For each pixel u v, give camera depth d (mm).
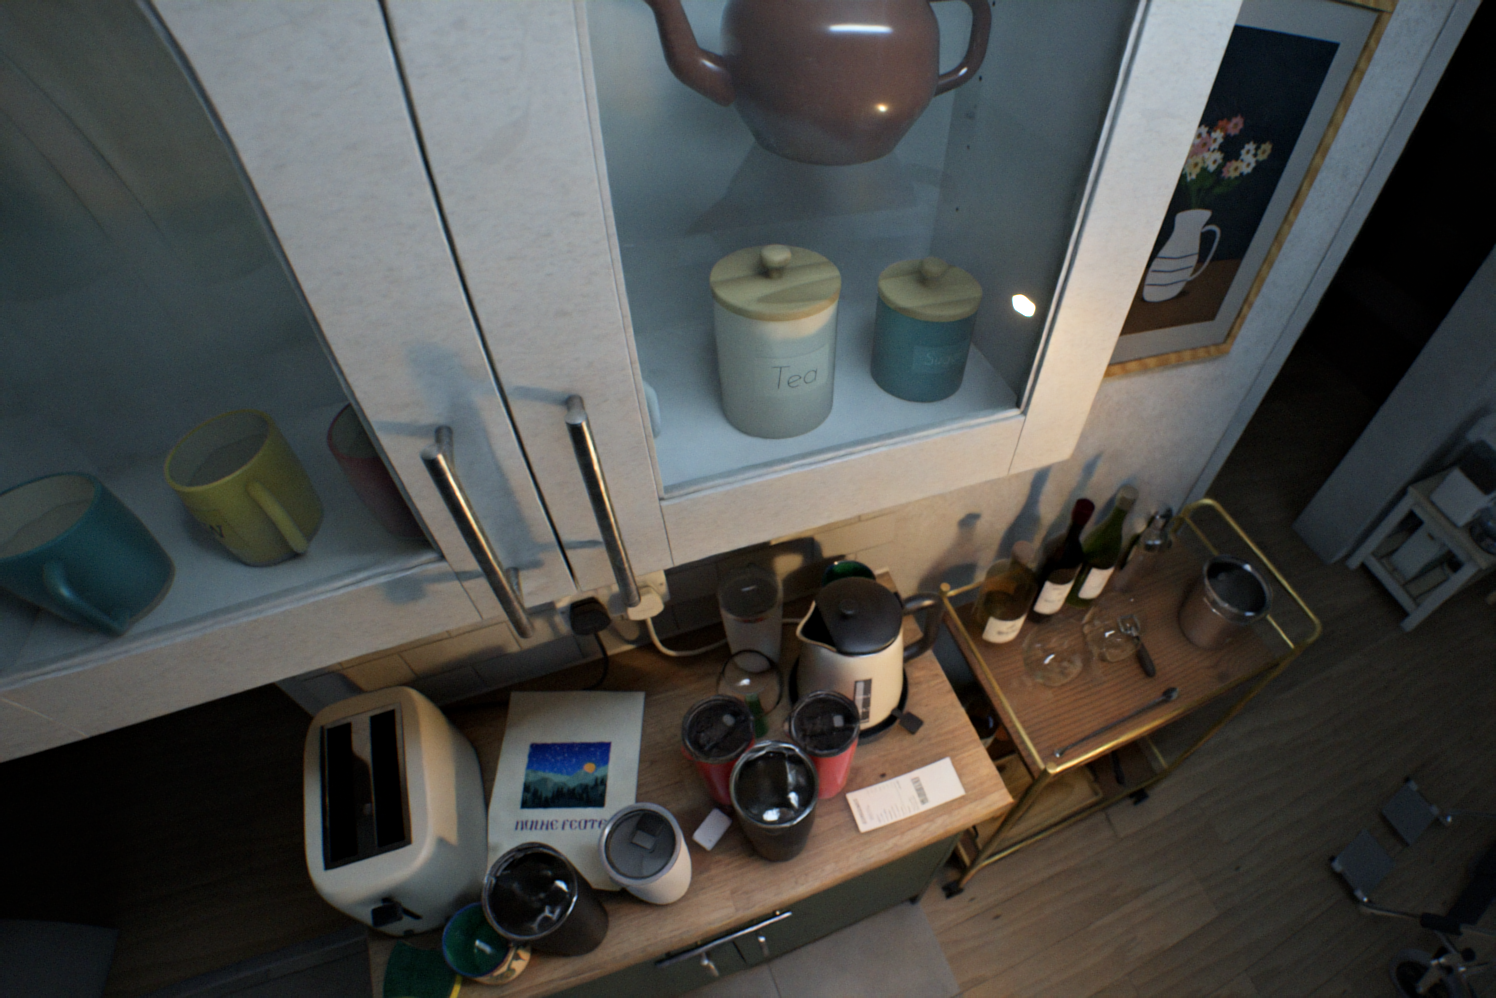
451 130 253
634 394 398
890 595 927
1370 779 2057
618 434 414
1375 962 1700
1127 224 459
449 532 408
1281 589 2514
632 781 944
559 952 796
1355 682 2287
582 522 453
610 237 326
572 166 289
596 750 965
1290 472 2945
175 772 1612
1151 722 1182
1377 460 2301
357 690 872
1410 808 1904
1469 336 1886
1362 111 866
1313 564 2615
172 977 1325
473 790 852
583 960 795
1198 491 1557
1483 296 1811
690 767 970
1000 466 614
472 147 263
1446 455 2320
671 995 1368
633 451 429
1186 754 1698
